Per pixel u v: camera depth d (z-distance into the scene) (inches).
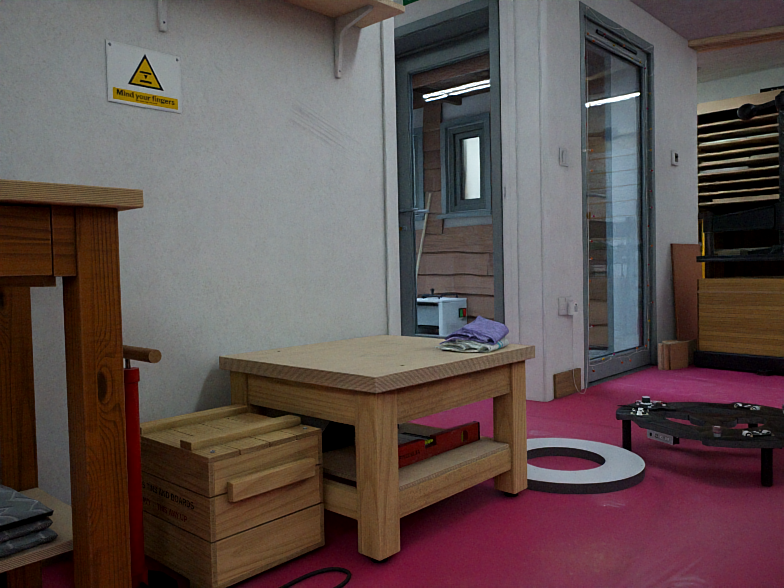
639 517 67.14
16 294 53.07
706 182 285.78
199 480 52.56
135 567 52.80
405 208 165.88
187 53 69.67
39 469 59.15
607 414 113.07
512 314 128.49
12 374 52.89
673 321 174.25
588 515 67.99
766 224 156.67
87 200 40.03
